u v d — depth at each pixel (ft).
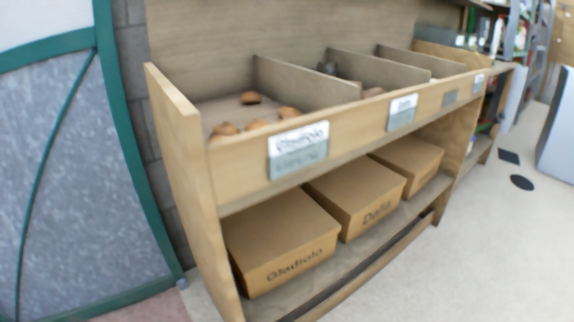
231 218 2.291
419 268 3.359
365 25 2.875
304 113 1.831
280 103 2.047
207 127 1.645
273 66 1.990
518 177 5.236
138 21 1.909
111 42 1.688
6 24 1.103
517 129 7.857
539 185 4.916
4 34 1.120
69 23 1.463
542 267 2.972
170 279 2.897
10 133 1.381
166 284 2.885
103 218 2.171
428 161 3.197
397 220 2.860
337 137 1.365
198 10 1.763
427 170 3.259
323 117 1.242
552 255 3.122
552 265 2.945
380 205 2.704
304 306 2.915
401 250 3.610
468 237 3.797
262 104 2.023
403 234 3.968
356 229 2.572
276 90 2.047
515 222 3.971
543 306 2.372
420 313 2.733
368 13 2.830
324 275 2.238
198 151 0.911
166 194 2.699
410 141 3.681
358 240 2.613
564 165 4.833
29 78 1.383
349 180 2.844
